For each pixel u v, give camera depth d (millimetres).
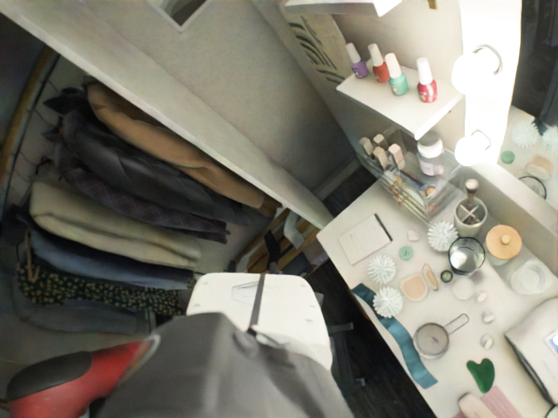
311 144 1395
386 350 1177
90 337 1042
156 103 453
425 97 333
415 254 601
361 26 401
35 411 111
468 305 487
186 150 571
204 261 1628
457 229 535
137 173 514
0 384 619
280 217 1387
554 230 283
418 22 280
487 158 337
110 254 645
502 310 442
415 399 998
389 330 560
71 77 556
